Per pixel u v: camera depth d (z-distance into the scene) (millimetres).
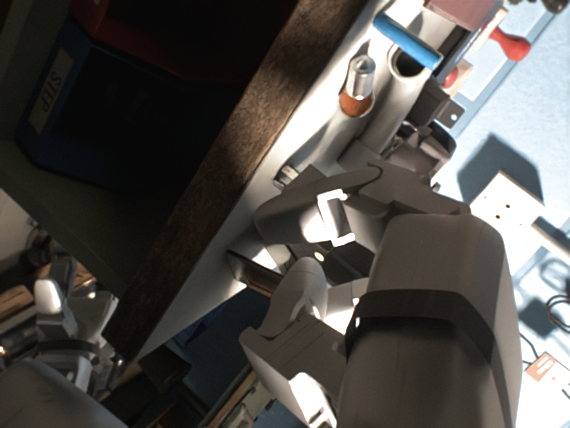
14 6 399
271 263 579
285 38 289
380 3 286
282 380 178
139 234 468
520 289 751
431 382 133
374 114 454
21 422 291
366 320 151
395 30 290
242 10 562
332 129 390
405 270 155
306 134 344
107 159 523
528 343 705
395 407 133
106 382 1695
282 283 220
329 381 166
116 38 426
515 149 716
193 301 406
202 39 575
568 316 734
